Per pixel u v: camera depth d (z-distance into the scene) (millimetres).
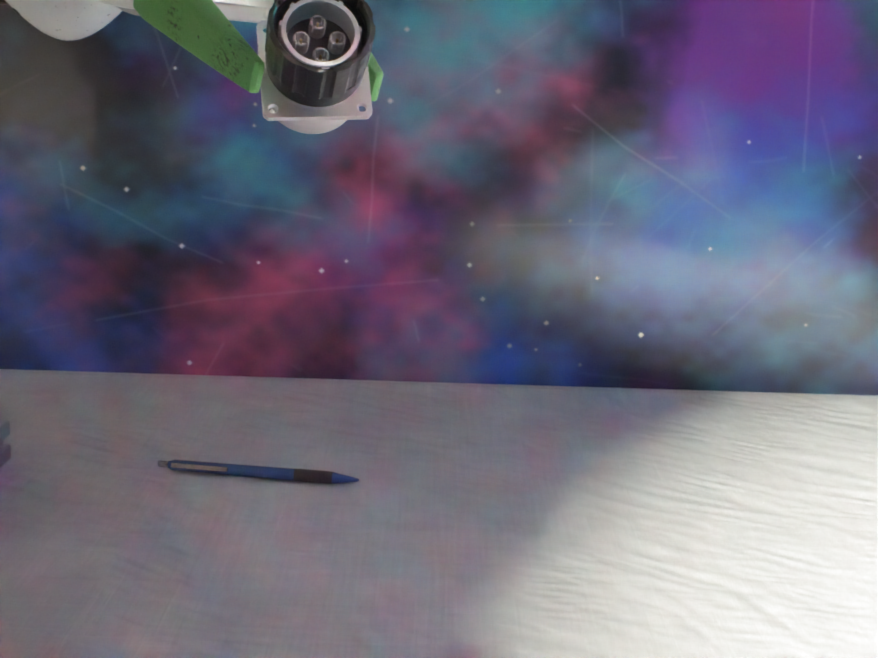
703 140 1152
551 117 1148
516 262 1177
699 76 1140
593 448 1024
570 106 1146
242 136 1153
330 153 1156
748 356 1196
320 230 1172
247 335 1193
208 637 688
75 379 1175
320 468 958
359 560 794
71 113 1149
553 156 1156
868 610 746
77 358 1199
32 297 1186
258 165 1159
